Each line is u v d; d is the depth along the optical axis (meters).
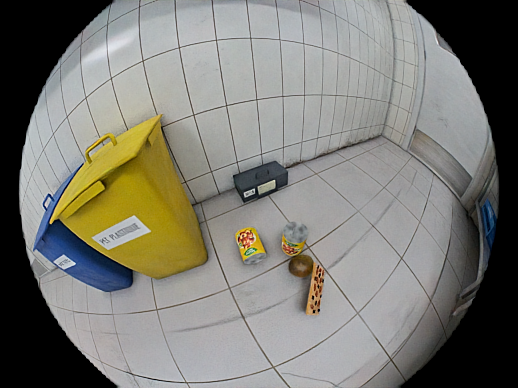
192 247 0.371
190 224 0.412
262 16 0.256
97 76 0.143
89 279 0.210
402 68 0.521
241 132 0.554
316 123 0.691
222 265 0.455
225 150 0.573
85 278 0.195
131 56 0.183
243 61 0.371
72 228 0.121
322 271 0.390
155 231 0.258
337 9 0.234
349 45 0.415
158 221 0.248
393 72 0.638
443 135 0.456
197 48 0.279
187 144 0.482
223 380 0.158
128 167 0.160
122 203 0.181
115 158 0.147
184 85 0.347
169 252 0.326
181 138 0.457
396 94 0.756
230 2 0.180
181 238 0.320
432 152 0.638
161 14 0.123
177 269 0.403
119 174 0.153
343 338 0.232
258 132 0.588
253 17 0.252
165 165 0.330
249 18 0.252
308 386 0.123
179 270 0.413
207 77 0.363
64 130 0.138
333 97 0.621
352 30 0.339
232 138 0.554
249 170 0.685
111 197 0.162
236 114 0.497
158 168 0.264
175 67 0.292
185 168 0.536
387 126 1.032
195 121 0.444
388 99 0.841
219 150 0.560
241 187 0.606
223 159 0.595
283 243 0.444
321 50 0.417
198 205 0.661
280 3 0.216
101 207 0.157
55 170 0.157
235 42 0.311
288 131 0.650
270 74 0.440
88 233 0.157
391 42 0.393
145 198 0.205
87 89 0.142
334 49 0.423
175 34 0.210
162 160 0.311
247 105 0.491
